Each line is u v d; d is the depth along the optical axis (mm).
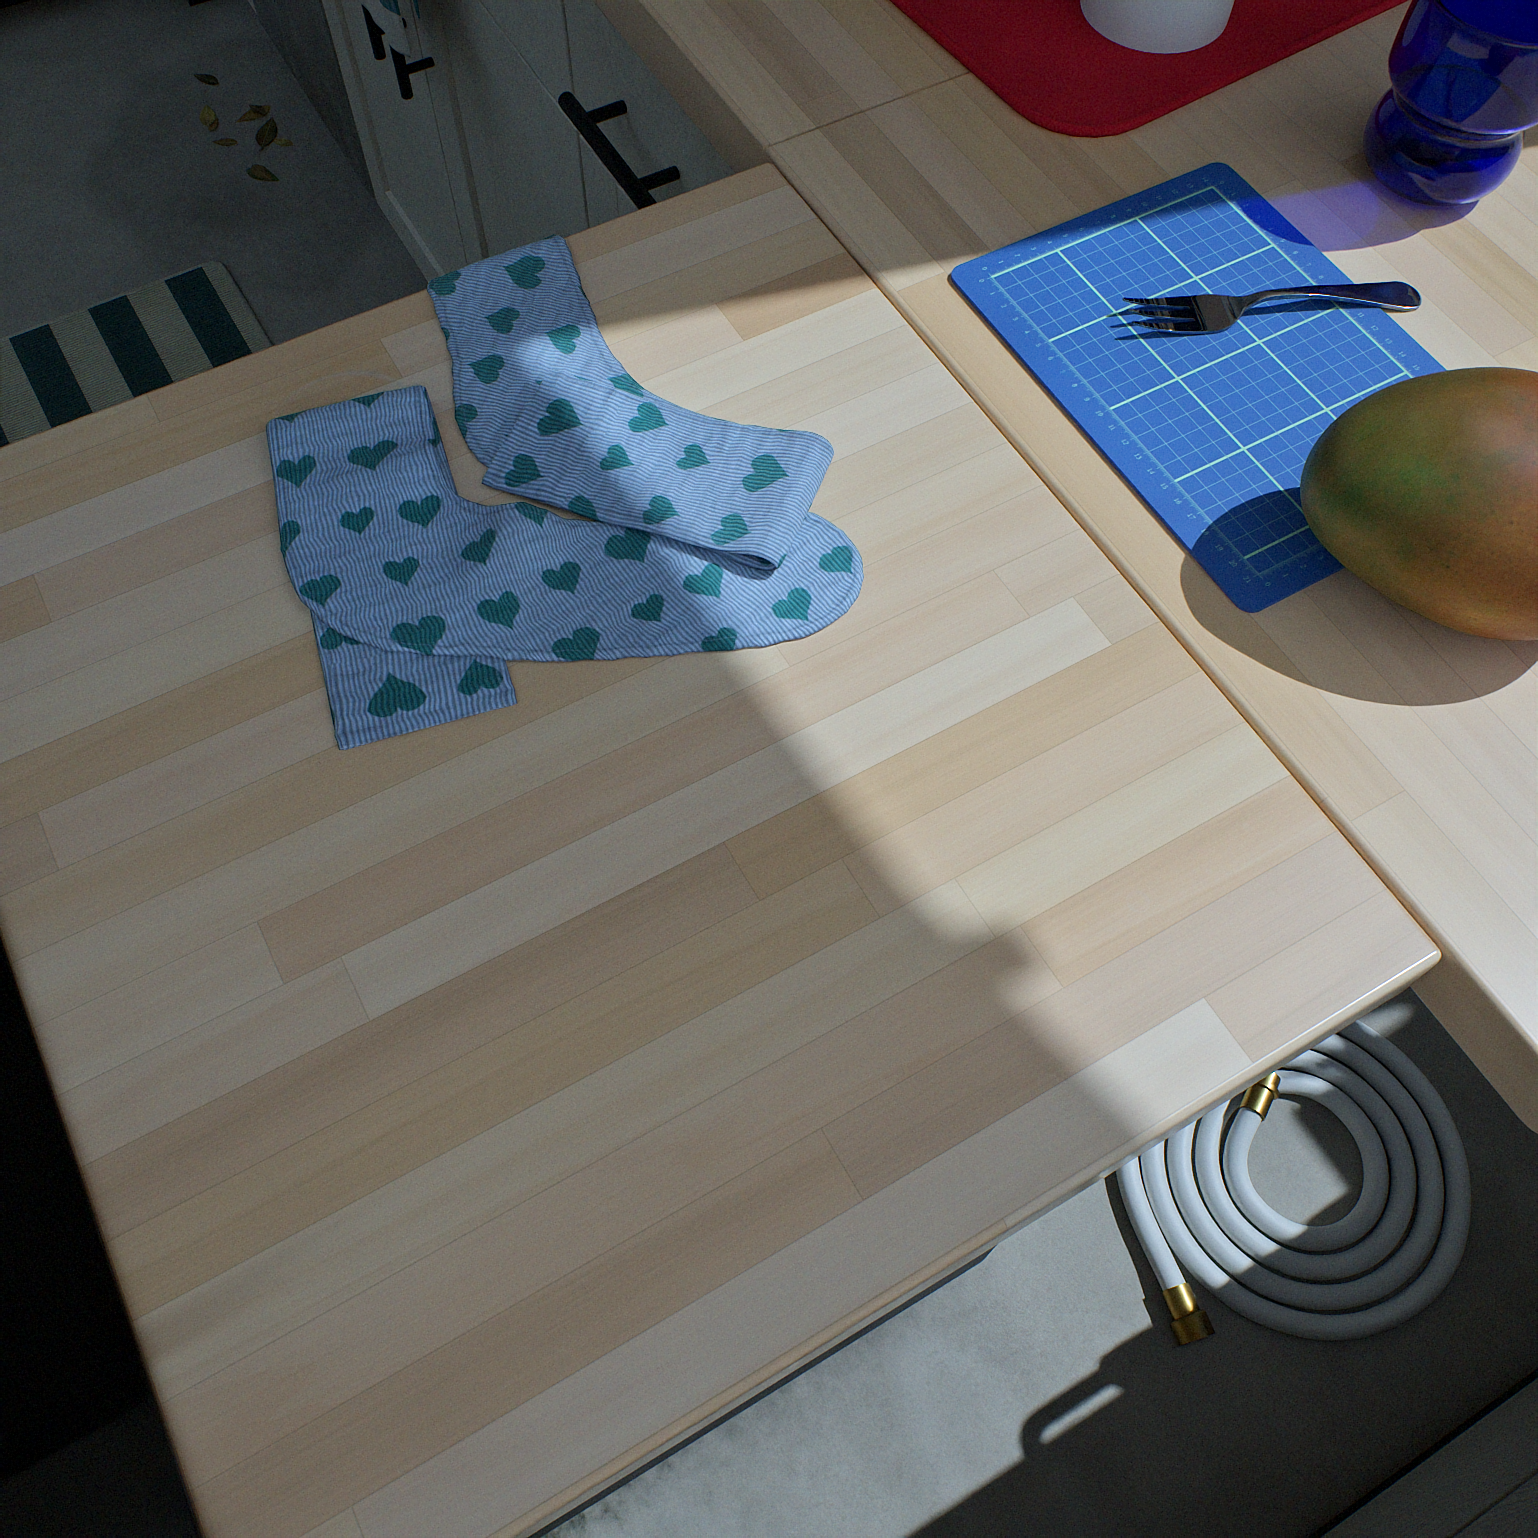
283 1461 447
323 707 581
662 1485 1263
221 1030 514
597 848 552
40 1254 471
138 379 1879
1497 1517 886
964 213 730
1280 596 611
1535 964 534
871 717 582
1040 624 606
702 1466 1271
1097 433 655
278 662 591
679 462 638
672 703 584
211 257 2005
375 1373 459
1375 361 679
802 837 555
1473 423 539
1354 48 800
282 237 2027
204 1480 444
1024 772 571
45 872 543
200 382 666
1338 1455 1282
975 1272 1355
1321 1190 1397
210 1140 495
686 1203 487
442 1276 474
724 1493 1260
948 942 535
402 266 2002
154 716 578
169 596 606
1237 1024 521
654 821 558
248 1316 467
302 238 2026
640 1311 470
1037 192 738
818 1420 1290
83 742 571
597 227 721
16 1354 456
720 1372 461
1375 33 807
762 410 662
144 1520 434
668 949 532
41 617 600
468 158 1406
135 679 586
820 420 660
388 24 1194
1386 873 552
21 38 2236
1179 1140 1396
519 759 570
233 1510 440
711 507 622
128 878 543
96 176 2083
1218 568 618
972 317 694
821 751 574
